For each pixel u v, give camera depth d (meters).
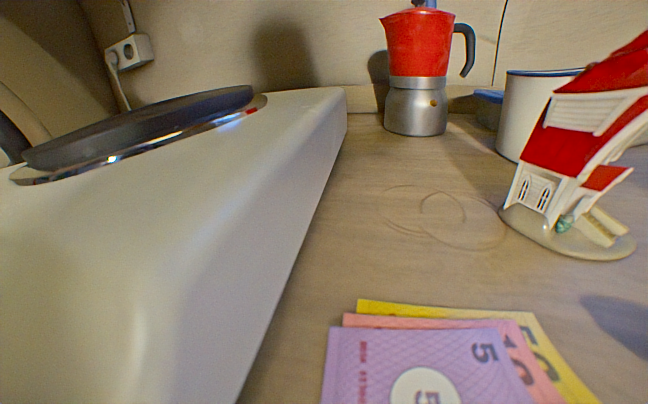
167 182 0.063
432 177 0.180
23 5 0.382
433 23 0.198
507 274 0.093
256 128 0.104
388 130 0.296
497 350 0.065
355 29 0.356
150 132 0.106
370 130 0.309
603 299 0.074
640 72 0.072
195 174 0.065
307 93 0.200
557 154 0.091
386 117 0.293
